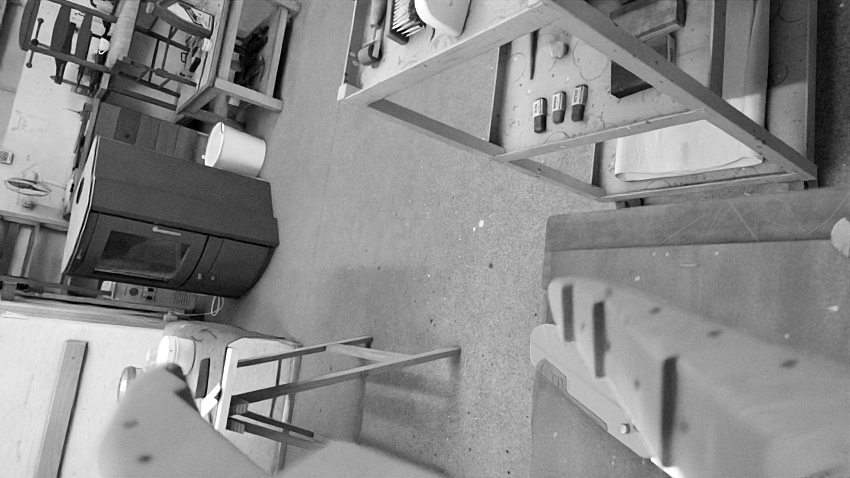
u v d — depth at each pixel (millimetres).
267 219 3193
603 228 406
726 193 1234
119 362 2218
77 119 4679
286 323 2862
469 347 1774
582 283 99
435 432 1819
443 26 736
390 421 2018
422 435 1866
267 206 3315
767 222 320
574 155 1594
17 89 4445
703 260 342
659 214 374
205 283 3156
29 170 4195
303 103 3278
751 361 67
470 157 1961
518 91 1150
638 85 898
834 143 1089
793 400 58
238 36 4067
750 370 65
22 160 4441
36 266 4461
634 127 890
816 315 290
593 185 1315
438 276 1968
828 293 287
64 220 4589
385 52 915
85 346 2138
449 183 2025
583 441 382
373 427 2092
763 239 320
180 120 4971
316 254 2751
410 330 2033
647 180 1260
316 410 2448
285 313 2895
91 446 2148
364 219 2452
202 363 1401
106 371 2190
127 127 4441
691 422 69
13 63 4438
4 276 3133
